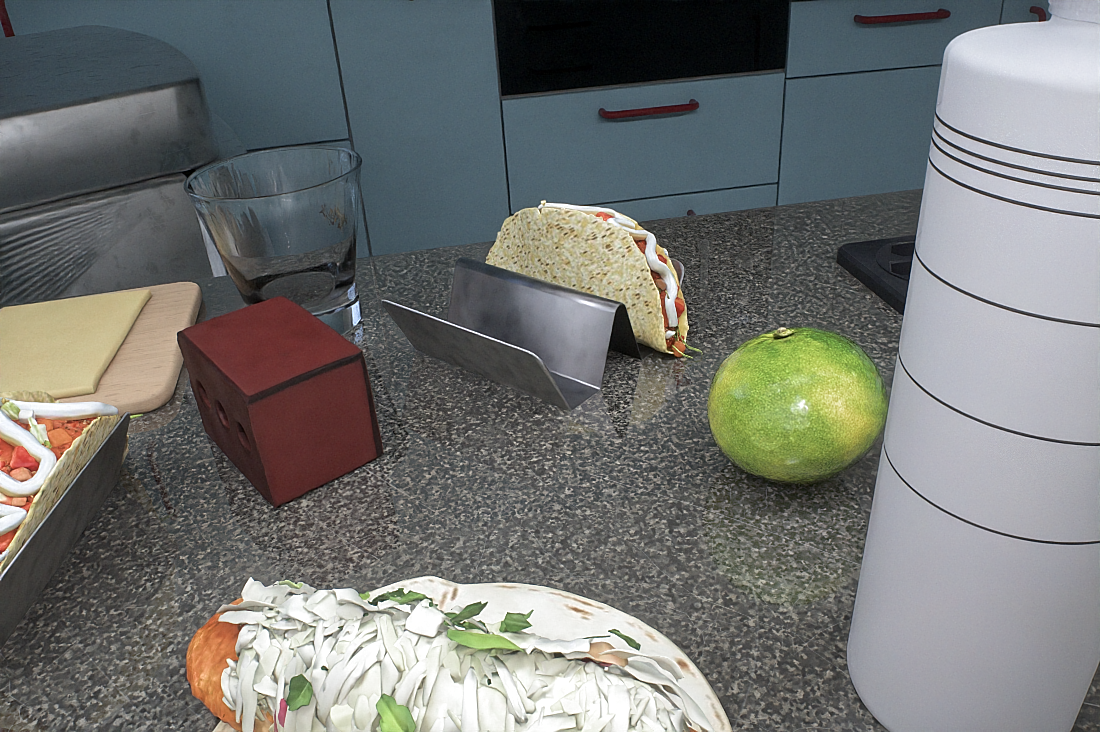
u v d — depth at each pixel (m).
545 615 0.274
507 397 0.394
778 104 1.793
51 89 0.882
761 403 0.295
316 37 1.564
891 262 0.475
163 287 0.505
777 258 0.512
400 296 0.497
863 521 0.306
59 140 0.821
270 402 0.314
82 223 0.849
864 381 0.295
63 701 0.256
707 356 0.416
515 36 1.634
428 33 1.597
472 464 0.351
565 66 1.679
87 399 0.395
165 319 0.466
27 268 0.835
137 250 0.890
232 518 0.329
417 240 1.792
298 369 0.324
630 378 0.402
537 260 0.441
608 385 0.398
